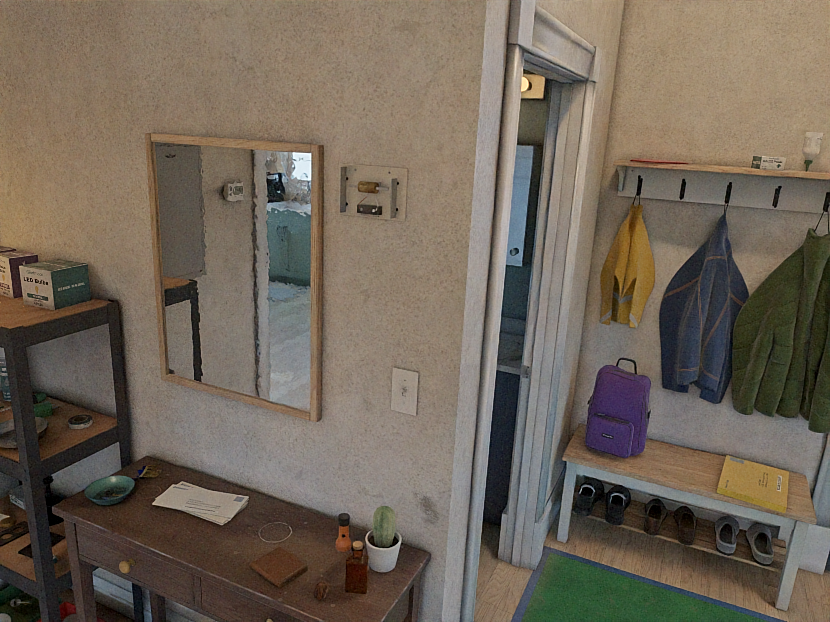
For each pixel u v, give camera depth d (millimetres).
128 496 1801
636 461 2837
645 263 2872
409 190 1442
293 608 1419
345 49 1429
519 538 2765
